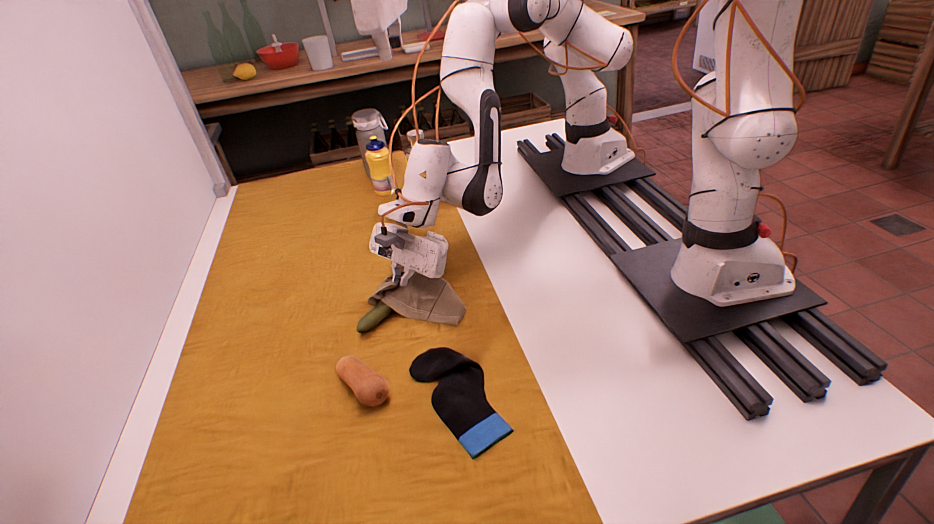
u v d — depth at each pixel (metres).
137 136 1.269
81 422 0.832
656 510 0.702
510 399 0.886
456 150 1.827
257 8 2.715
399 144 3.091
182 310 1.217
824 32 3.523
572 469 0.765
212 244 1.466
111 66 1.223
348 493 0.776
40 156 0.891
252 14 2.723
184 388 1.000
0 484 0.659
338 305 1.162
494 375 0.935
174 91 1.554
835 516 1.336
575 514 0.710
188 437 0.900
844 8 3.446
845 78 3.739
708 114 0.814
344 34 2.892
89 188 1.012
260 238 1.461
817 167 2.850
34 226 0.834
